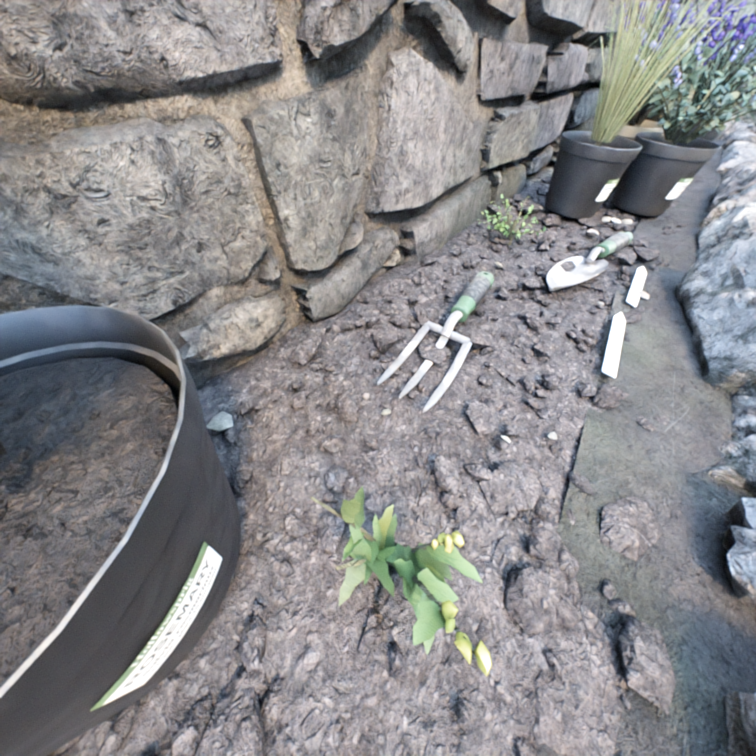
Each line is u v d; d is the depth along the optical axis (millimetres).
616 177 603
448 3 351
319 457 285
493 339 406
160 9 188
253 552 234
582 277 478
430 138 423
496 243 598
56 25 165
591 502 258
